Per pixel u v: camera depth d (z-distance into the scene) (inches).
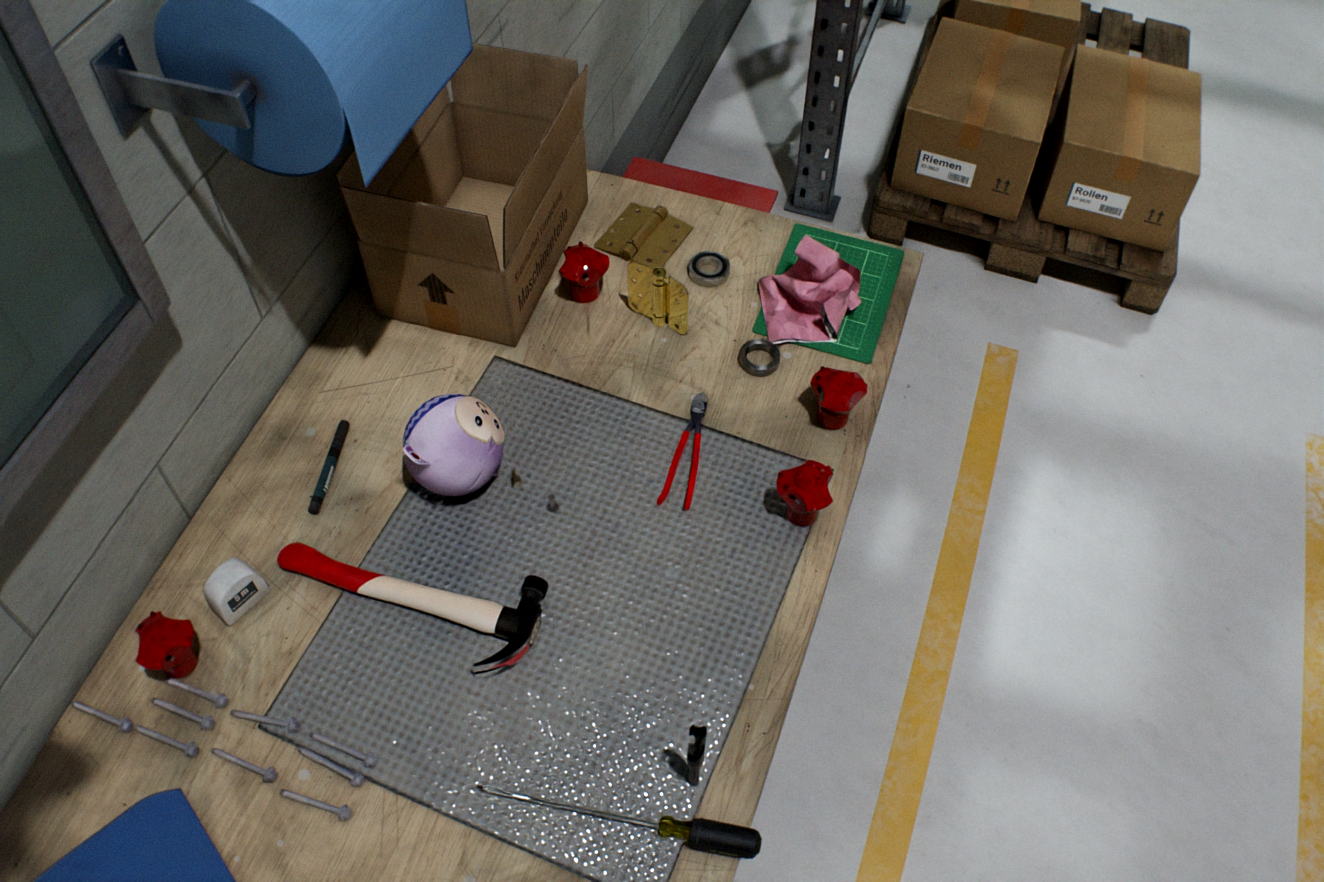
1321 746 83.15
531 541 54.53
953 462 99.53
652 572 53.52
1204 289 112.46
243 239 53.19
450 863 45.33
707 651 51.07
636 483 56.52
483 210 68.20
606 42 94.92
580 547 54.33
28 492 43.43
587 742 48.50
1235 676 86.88
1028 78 107.50
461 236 55.31
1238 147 126.43
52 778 47.17
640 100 109.20
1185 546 94.18
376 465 57.20
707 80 132.53
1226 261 114.97
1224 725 84.43
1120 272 107.49
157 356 49.29
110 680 50.01
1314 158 125.55
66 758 47.73
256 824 46.17
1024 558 93.64
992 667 87.75
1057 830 79.87
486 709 49.40
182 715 48.74
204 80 42.27
